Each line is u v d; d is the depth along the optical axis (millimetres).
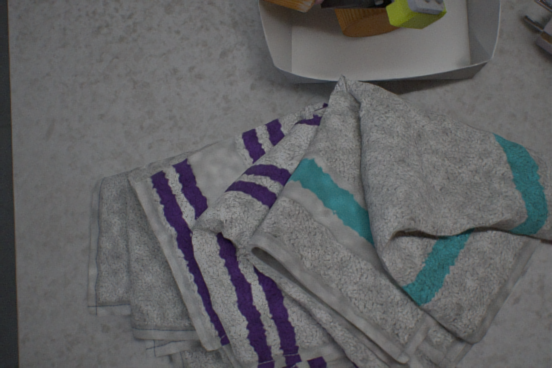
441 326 601
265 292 596
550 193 607
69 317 655
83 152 686
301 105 679
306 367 606
